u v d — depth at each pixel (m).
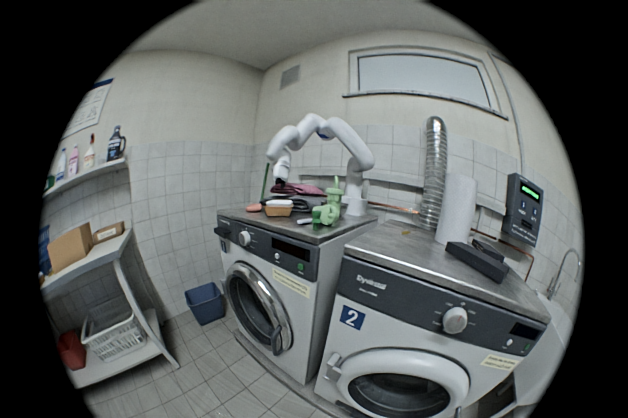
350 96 0.678
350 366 0.357
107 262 0.278
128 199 0.573
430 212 0.555
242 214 0.565
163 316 0.969
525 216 0.236
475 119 0.311
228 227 0.618
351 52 0.515
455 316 0.190
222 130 1.007
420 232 0.524
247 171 1.377
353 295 0.338
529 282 0.272
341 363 0.438
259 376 0.795
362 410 0.380
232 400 0.589
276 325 0.505
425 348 0.256
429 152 0.484
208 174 1.077
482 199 0.434
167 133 0.643
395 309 0.284
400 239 0.397
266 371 0.840
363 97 0.643
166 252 0.950
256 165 1.335
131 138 0.407
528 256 0.279
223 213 0.625
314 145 0.945
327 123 0.491
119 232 0.465
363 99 0.649
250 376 0.781
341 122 0.477
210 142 0.971
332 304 0.562
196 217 1.113
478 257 0.233
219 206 1.265
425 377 0.218
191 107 0.681
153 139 0.571
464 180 0.295
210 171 1.081
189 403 0.456
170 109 0.550
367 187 0.807
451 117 0.405
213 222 1.261
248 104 1.060
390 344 0.311
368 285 0.310
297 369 0.633
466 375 0.176
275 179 0.576
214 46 0.357
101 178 0.308
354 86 0.663
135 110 0.302
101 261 0.248
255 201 1.469
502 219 0.390
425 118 0.501
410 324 0.273
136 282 0.735
